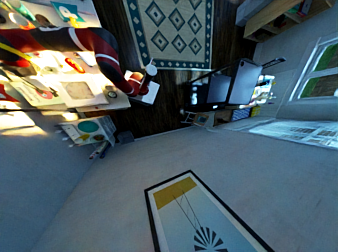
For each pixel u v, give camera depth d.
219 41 1.812
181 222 0.468
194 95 1.855
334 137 1.251
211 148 1.181
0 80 0.562
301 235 0.387
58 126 0.855
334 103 1.643
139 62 1.411
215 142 1.338
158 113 1.881
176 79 1.756
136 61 1.391
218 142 1.327
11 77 0.598
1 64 0.368
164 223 0.472
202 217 0.479
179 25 1.433
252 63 1.047
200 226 0.445
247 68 1.052
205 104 1.482
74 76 0.632
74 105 0.691
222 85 1.472
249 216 0.468
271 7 1.468
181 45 1.557
